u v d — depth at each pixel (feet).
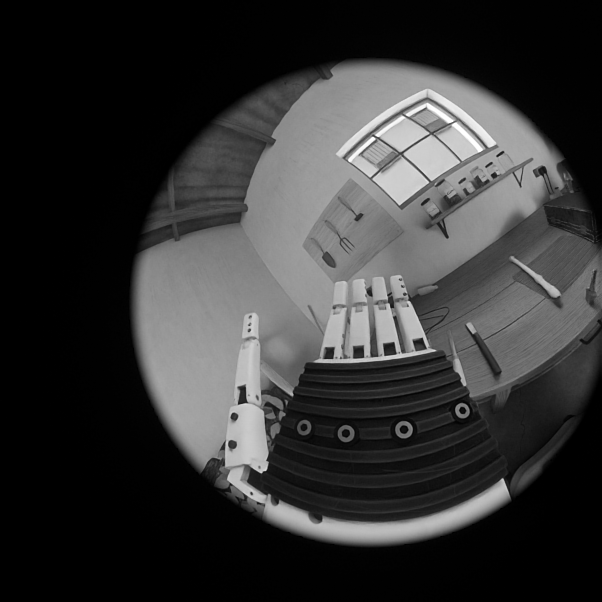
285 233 2.854
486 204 1.282
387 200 1.919
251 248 3.386
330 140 1.244
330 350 0.253
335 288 0.368
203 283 1.482
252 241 3.385
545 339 0.279
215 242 1.955
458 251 2.003
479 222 1.540
